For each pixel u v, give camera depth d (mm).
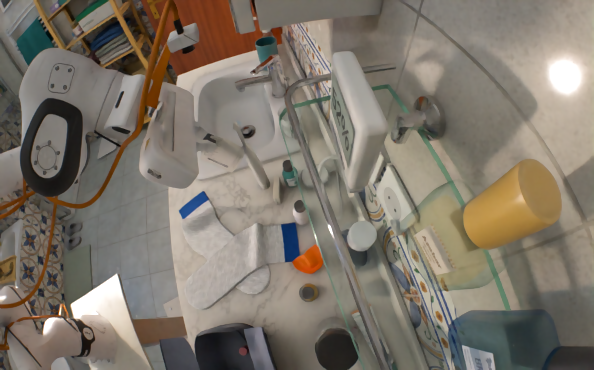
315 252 473
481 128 144
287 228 518
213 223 519
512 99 109
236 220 529
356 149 124
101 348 354
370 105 113
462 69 141
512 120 115
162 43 1267
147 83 175
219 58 1613
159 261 1262
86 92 163
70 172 160
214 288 451
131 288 1157
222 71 768
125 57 1295
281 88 664
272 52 693
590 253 70
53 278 962
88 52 1028
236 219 530
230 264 474
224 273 465
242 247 492
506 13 86
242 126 818
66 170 153
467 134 161
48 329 210
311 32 474
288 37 766
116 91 194
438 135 189
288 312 439
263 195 558
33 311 592
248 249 490
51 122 127
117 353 401
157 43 166
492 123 132
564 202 88
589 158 67
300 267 456
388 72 243
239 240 499
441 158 204
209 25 1335
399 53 209
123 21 886
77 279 1106
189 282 453
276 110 668
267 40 705
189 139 295
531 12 70
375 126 108
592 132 62
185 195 555
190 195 556
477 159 158
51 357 163
